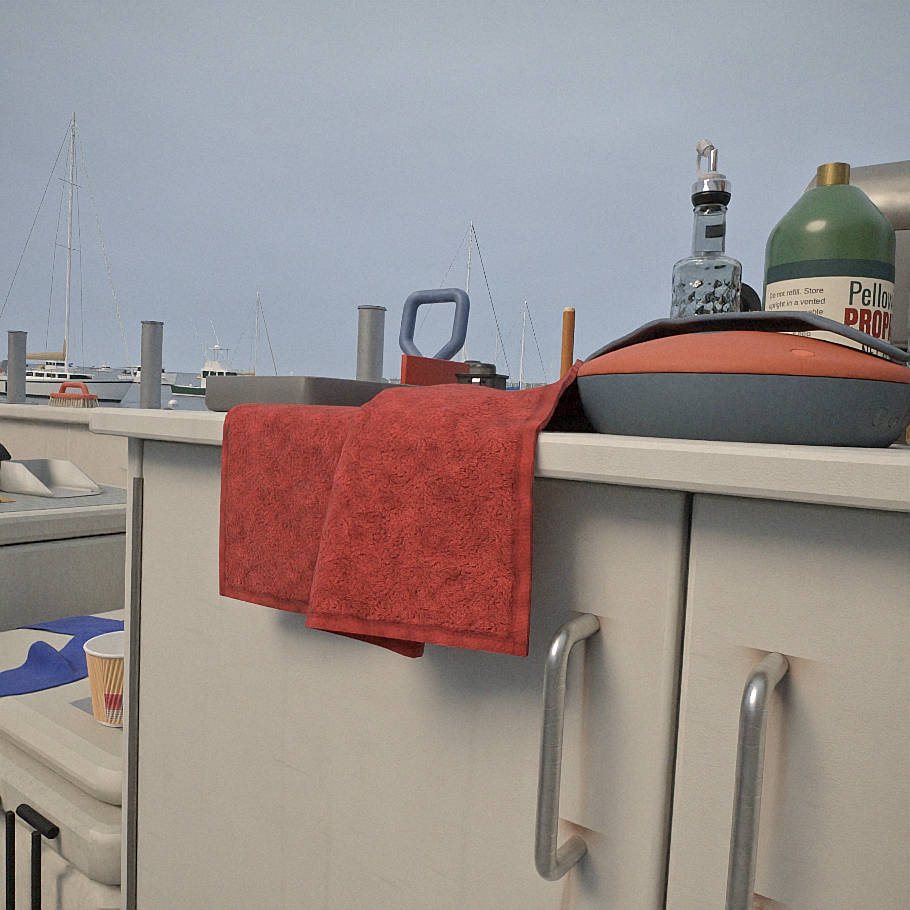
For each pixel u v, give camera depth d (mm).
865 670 286
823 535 294
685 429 327
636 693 341
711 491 290
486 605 336
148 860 579
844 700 290
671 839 334
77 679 902
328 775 459
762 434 315
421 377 813
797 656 300
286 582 428
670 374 323
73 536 1236
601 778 352
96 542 1263
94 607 1267
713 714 320
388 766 430
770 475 275
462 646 338
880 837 283
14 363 2300
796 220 586
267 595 437
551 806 325
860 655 287
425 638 345
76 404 2062
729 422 316
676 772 332
